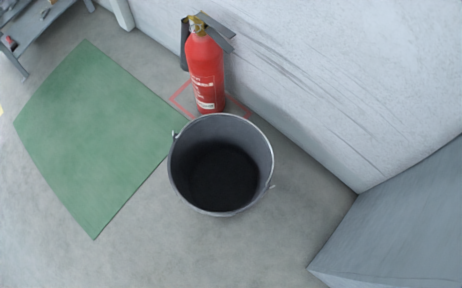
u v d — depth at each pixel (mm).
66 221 1015
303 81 771
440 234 329
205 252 990
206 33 740
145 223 1021
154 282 952
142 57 1247
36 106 1176
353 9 458
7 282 897
